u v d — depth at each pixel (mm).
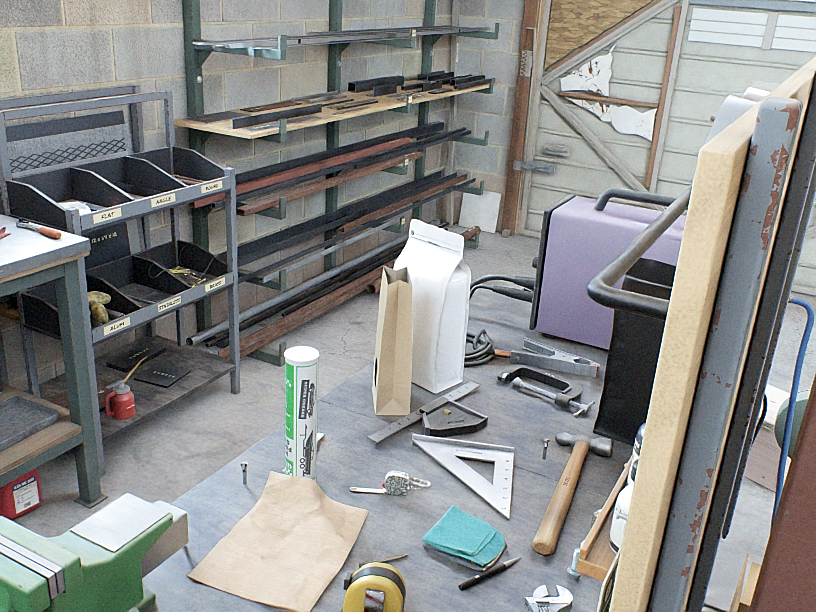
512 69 5339
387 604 1014
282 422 3187
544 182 5528
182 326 3415
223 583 1078
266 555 1131
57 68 2827
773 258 889
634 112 5067
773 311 906
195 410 3231
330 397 1564
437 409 1518
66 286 2344
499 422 1515
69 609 879
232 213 3072
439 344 1573
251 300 4133
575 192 5430
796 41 4538
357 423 1481
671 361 425
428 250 1577
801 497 757
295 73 4016
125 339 3418
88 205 2711
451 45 5343
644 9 4843
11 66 2673
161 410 2978
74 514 2591
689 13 4772
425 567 1134
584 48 5081
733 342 447
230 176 3014
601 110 5161
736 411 962
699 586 1058
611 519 950
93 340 2610
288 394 1206
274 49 3121
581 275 1790
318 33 3890
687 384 427
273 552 1140
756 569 2110
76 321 2406
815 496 750
